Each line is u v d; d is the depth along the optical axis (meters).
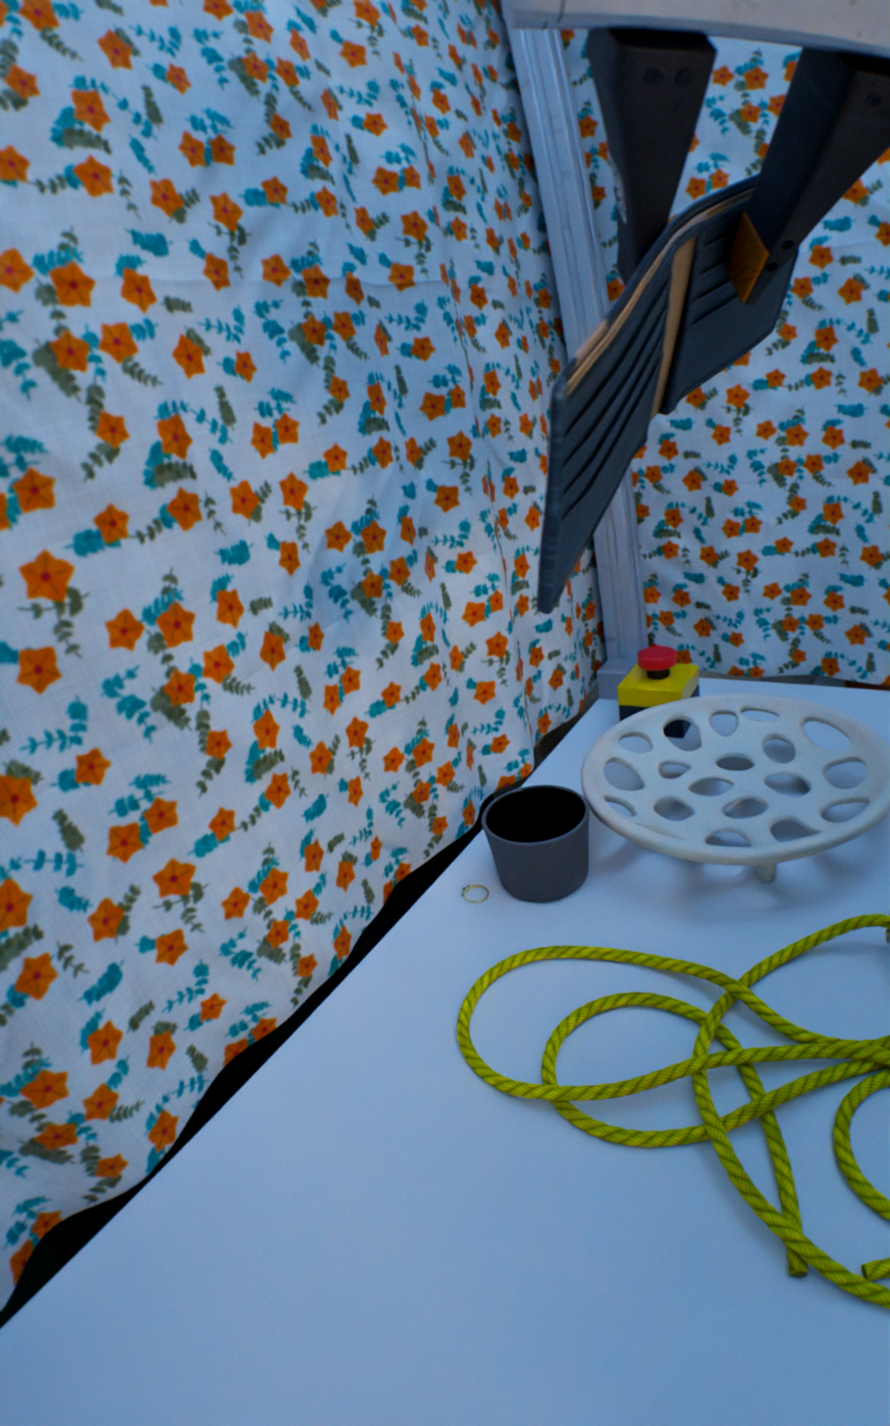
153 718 0.334
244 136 0.330
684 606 0.775
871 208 0.471
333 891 0.464
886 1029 0.327
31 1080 0.284
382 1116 0.354
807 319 0.558
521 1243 0.275
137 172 0.283
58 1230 0.430
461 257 0.518
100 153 0.261
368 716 0.493
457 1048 0.388
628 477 0.702
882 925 0.360
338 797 0.468
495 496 0.599
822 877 0.445
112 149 0.266
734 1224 0.260
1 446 0.257
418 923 0.498
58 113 0.239
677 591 0.772
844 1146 0.270
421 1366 0.232
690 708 0.613
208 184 0.322
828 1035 0.335
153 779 0.340
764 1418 0.186
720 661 0.772
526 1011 0.403
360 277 0.423
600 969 0.421
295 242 0.371
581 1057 0.364
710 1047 0.349
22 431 0.262
